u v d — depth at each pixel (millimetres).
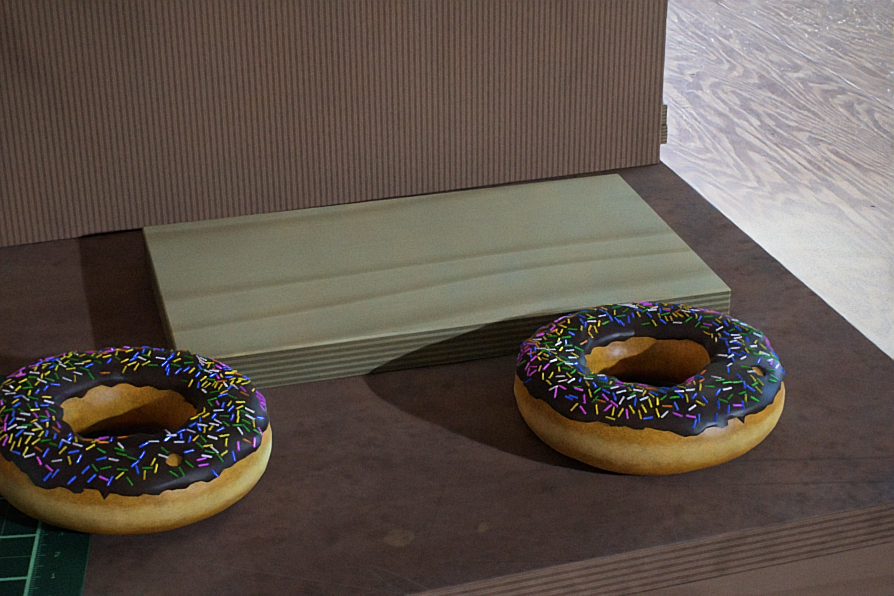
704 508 605
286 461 636
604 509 605
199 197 832
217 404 610
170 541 588
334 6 812
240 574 570
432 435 652
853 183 3237
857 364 702
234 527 596
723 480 622
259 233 783
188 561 577
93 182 812
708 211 848
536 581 574
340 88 831
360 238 777
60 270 790
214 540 589
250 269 747
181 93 807
